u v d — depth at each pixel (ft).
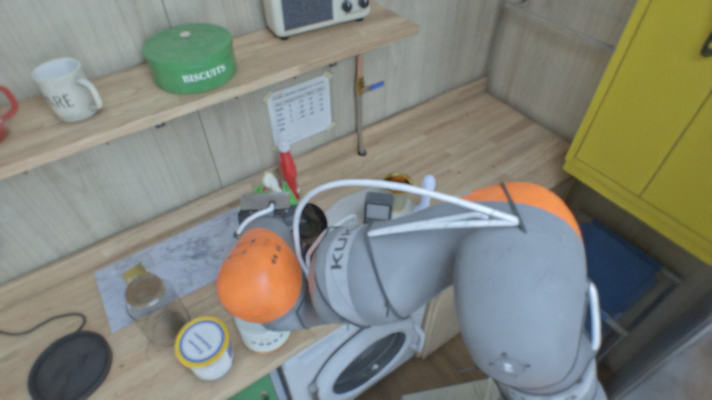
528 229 1.381
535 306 1.239
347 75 4.329
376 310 1.666
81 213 3.552
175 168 3.821
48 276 3.660
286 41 3.310
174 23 3.069
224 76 2.846
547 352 1.242
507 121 5.369
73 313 3.536
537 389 1.421
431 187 3.737
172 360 3.271
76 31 2.748
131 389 3.119
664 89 3.069
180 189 3.992
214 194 4.210
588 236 5.178
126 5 2.823
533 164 4.794
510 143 5.061
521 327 1.239
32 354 3.312
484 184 4.579
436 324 5.515
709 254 3.306
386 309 1.662
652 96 3.159
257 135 4.131
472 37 5.102
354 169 4.777
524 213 1.437
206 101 2.789
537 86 5.131
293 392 4.375
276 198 2.566
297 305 2.200
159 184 3.825
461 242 1.546
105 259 3.902
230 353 3.133
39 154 2.389
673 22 2.847
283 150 4.007
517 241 1.357
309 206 3.157
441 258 1.656
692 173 3.145
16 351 3.330
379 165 4.818
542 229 1.379
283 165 4.099
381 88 4.732
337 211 4.330
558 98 4.957
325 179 4.669
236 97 3.072
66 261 3.674
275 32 3.255
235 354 3.299
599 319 4.330
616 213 4.941
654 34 2.975
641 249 4.858
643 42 3.057
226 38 2.839
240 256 2.080
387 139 5.146
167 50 2.728
